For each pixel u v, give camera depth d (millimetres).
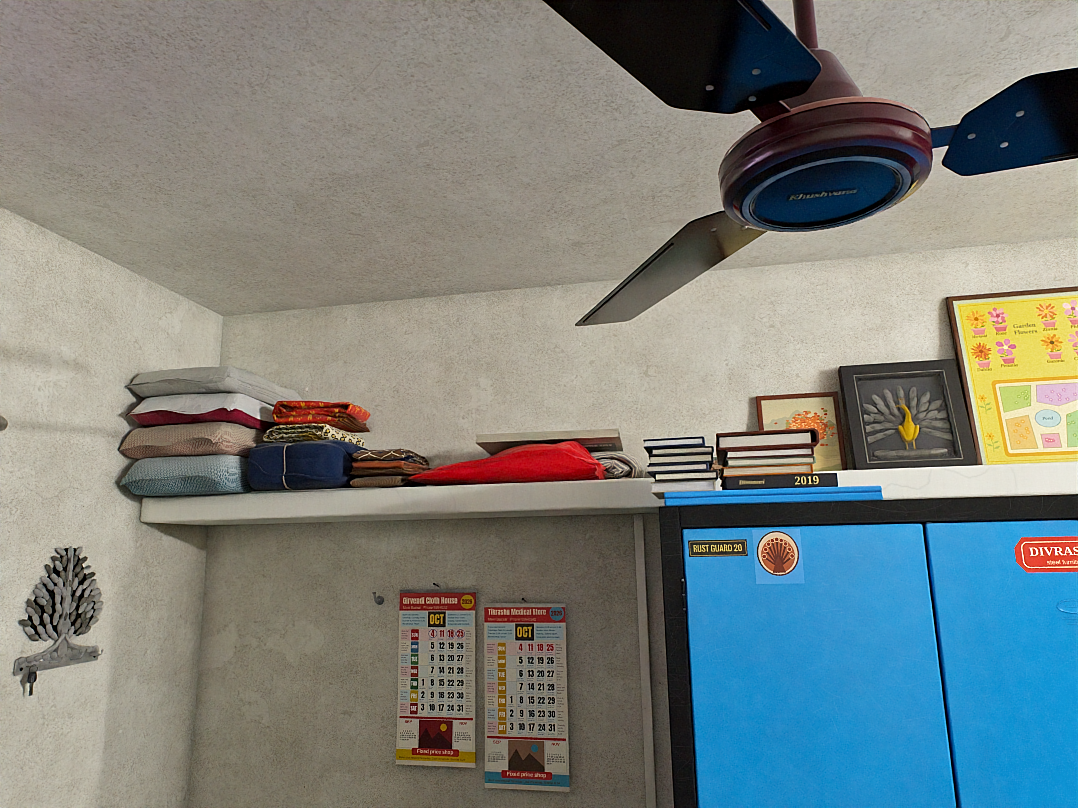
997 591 1221
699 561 1329
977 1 1082
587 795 1916
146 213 1699
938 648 1232
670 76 627
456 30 1123
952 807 1176
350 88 1257
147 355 2080
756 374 2031
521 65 1206
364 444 2239
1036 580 1212
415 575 2126
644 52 597
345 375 2297
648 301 1216
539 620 2007
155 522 2037
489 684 2002
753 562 1310
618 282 2166
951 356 1933
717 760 1261
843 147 652
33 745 1655
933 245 1962
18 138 1388
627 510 1857
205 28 1109
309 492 1920
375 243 1886
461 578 2096
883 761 1209
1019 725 1178
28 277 1714
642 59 607
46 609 1701
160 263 1989
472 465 1845
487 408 2177
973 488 1591
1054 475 1563
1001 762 1174
